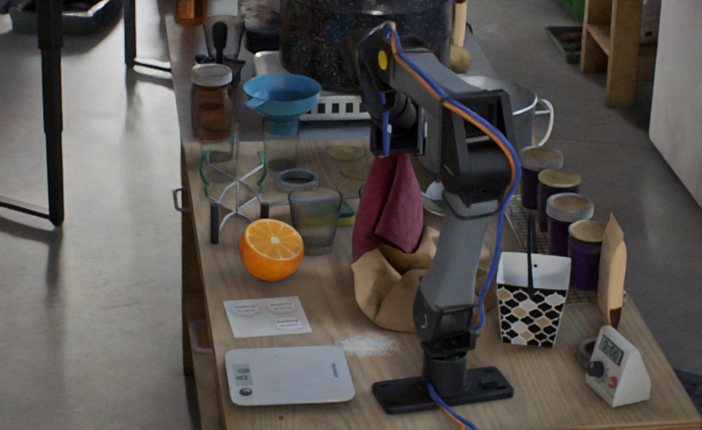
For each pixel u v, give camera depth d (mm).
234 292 2794
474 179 2297
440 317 2454
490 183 2314
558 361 2625
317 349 2601
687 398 2537
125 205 5136
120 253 4857
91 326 4483
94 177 5307
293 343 2653
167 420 4093
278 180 3142
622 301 2769
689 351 4451
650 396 2540
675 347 4468
